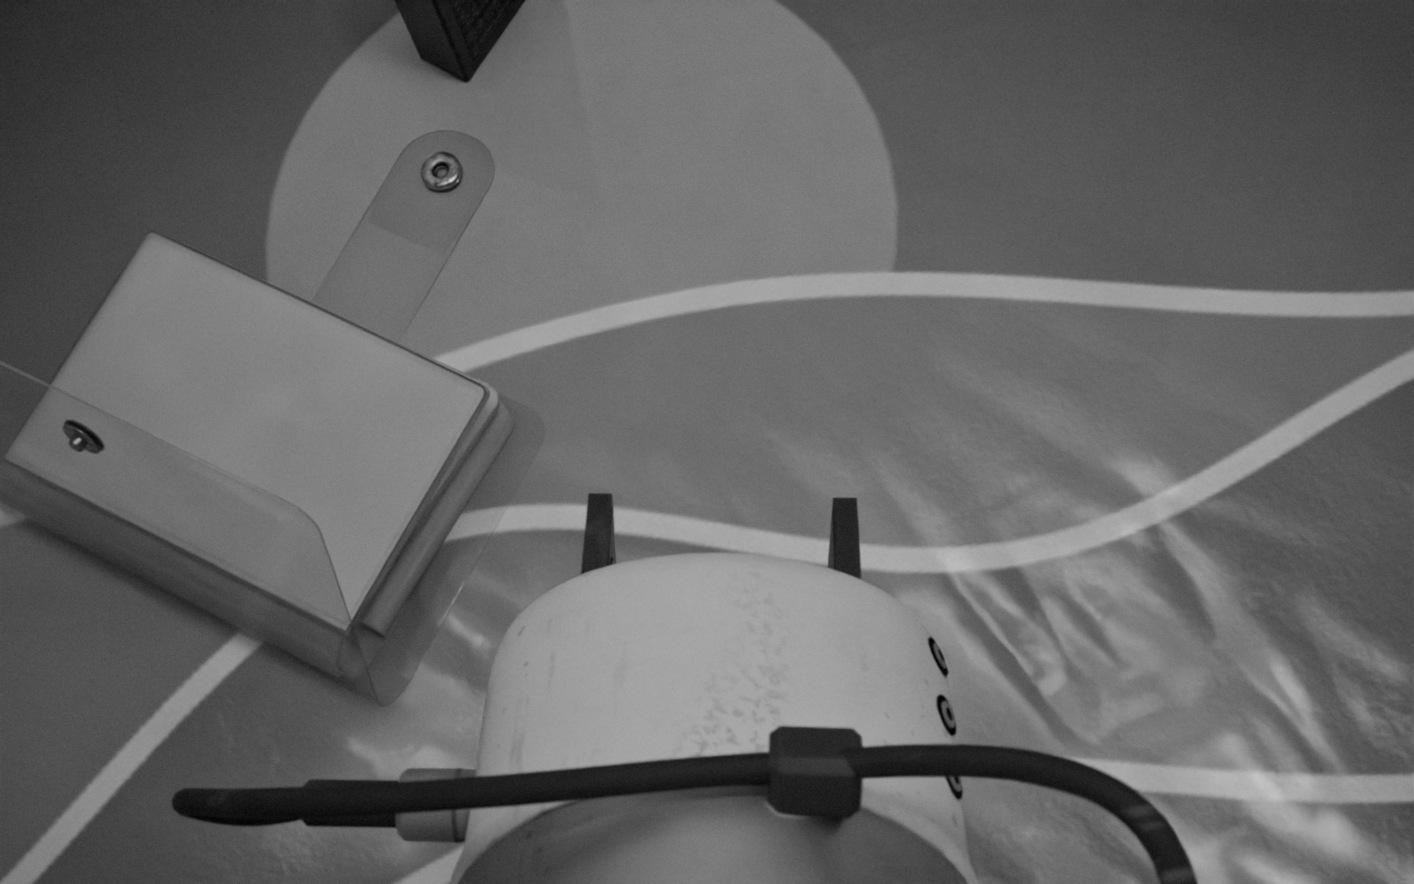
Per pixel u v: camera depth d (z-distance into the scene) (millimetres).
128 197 529
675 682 264
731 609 274
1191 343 492
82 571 494
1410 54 514
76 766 478
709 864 227
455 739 473
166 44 545
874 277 505
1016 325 497
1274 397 486
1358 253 497
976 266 504
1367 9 520
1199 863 450
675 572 281
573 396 500
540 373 503
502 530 489
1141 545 476
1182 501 479
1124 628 469
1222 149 509
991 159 513
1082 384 491
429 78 535
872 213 511
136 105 539
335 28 542
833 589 282
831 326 501
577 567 485
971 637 471
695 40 532
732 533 485
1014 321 498
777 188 515
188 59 542
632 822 233
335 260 518
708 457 492
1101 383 490
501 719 275
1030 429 488
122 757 477
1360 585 468
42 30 549
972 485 484
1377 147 506
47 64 545
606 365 502
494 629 481
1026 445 486
